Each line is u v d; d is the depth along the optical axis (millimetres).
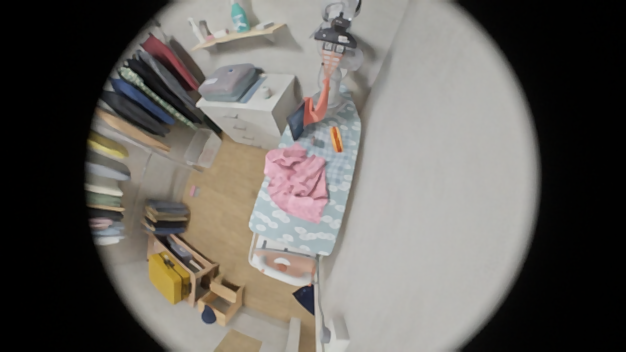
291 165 544
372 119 599
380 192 341
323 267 682
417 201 183
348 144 576
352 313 209
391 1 197
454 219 101
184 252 991
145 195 782
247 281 1114
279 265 389
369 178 461
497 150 54
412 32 206
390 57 419
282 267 387
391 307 128
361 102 915
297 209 497
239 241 1242
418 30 172
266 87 664
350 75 711
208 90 625
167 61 442
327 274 549
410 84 255
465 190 94
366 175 504
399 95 322
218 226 1276
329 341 165
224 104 741
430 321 59
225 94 666
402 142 279
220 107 750
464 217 87
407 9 192
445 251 96
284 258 410
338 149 537
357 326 165
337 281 394
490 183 62
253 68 720
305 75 809
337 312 273
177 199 1282
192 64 701
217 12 297
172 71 560
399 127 305
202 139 1460
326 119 617
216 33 385
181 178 1317
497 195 51
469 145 94
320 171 514
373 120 578
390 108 386
